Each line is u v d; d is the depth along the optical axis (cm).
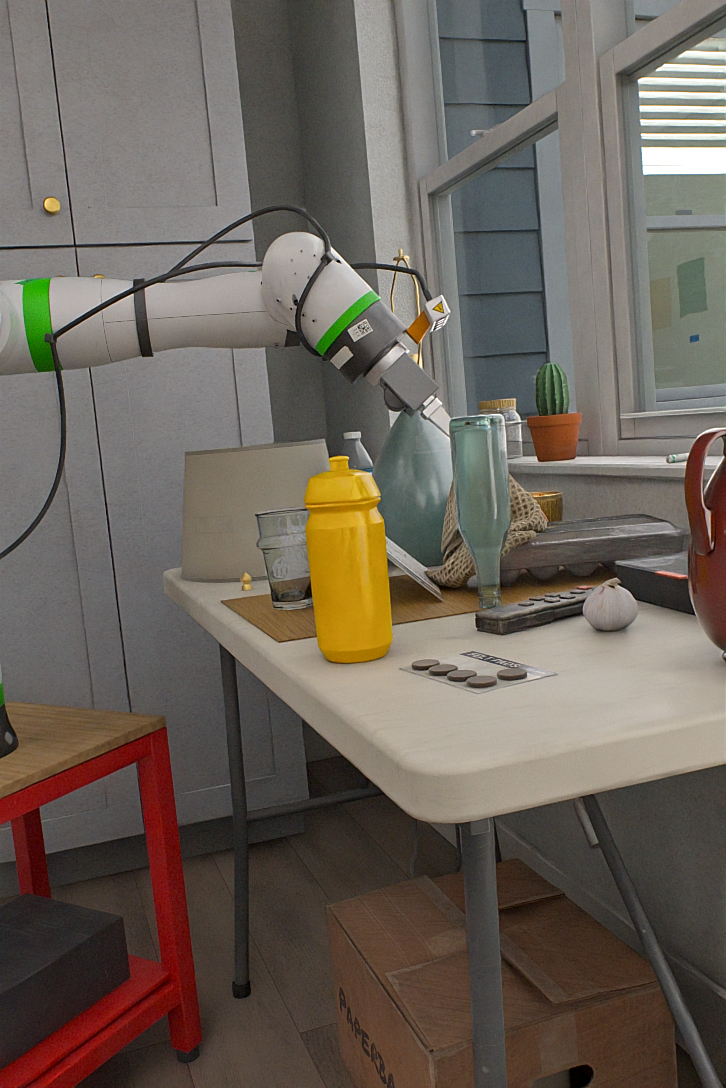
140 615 217.1
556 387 167.3
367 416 251.7
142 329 134.7
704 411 142.0
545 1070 117.6
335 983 150.1
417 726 72.3
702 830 140.8
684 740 69.0
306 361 285.9
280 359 283.5
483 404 187.9
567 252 174.2
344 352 125.2
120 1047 144.6
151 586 218.0
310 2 254.2
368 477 92.9
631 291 159.7
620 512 147.9
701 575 78.9
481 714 73.8
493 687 80.3
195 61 211.9
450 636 101.1
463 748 66.6
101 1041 141.7
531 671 84.2
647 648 89.0
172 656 220.7
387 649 94.8
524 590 121.9
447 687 82.0
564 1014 117.8
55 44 202.3
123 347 136.0
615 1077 120.9
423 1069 115.1
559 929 136.3
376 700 80.1
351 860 225.6
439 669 85.9
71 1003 145.1
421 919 141.7
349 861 225.2
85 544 212.2
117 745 144.7
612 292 163.3
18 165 202.6
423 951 134.1
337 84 242.9
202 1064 156.8
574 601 104.3
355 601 91.8
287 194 280.2
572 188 170.3
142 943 196.6
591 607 96.3
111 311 133.4
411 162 230.6
